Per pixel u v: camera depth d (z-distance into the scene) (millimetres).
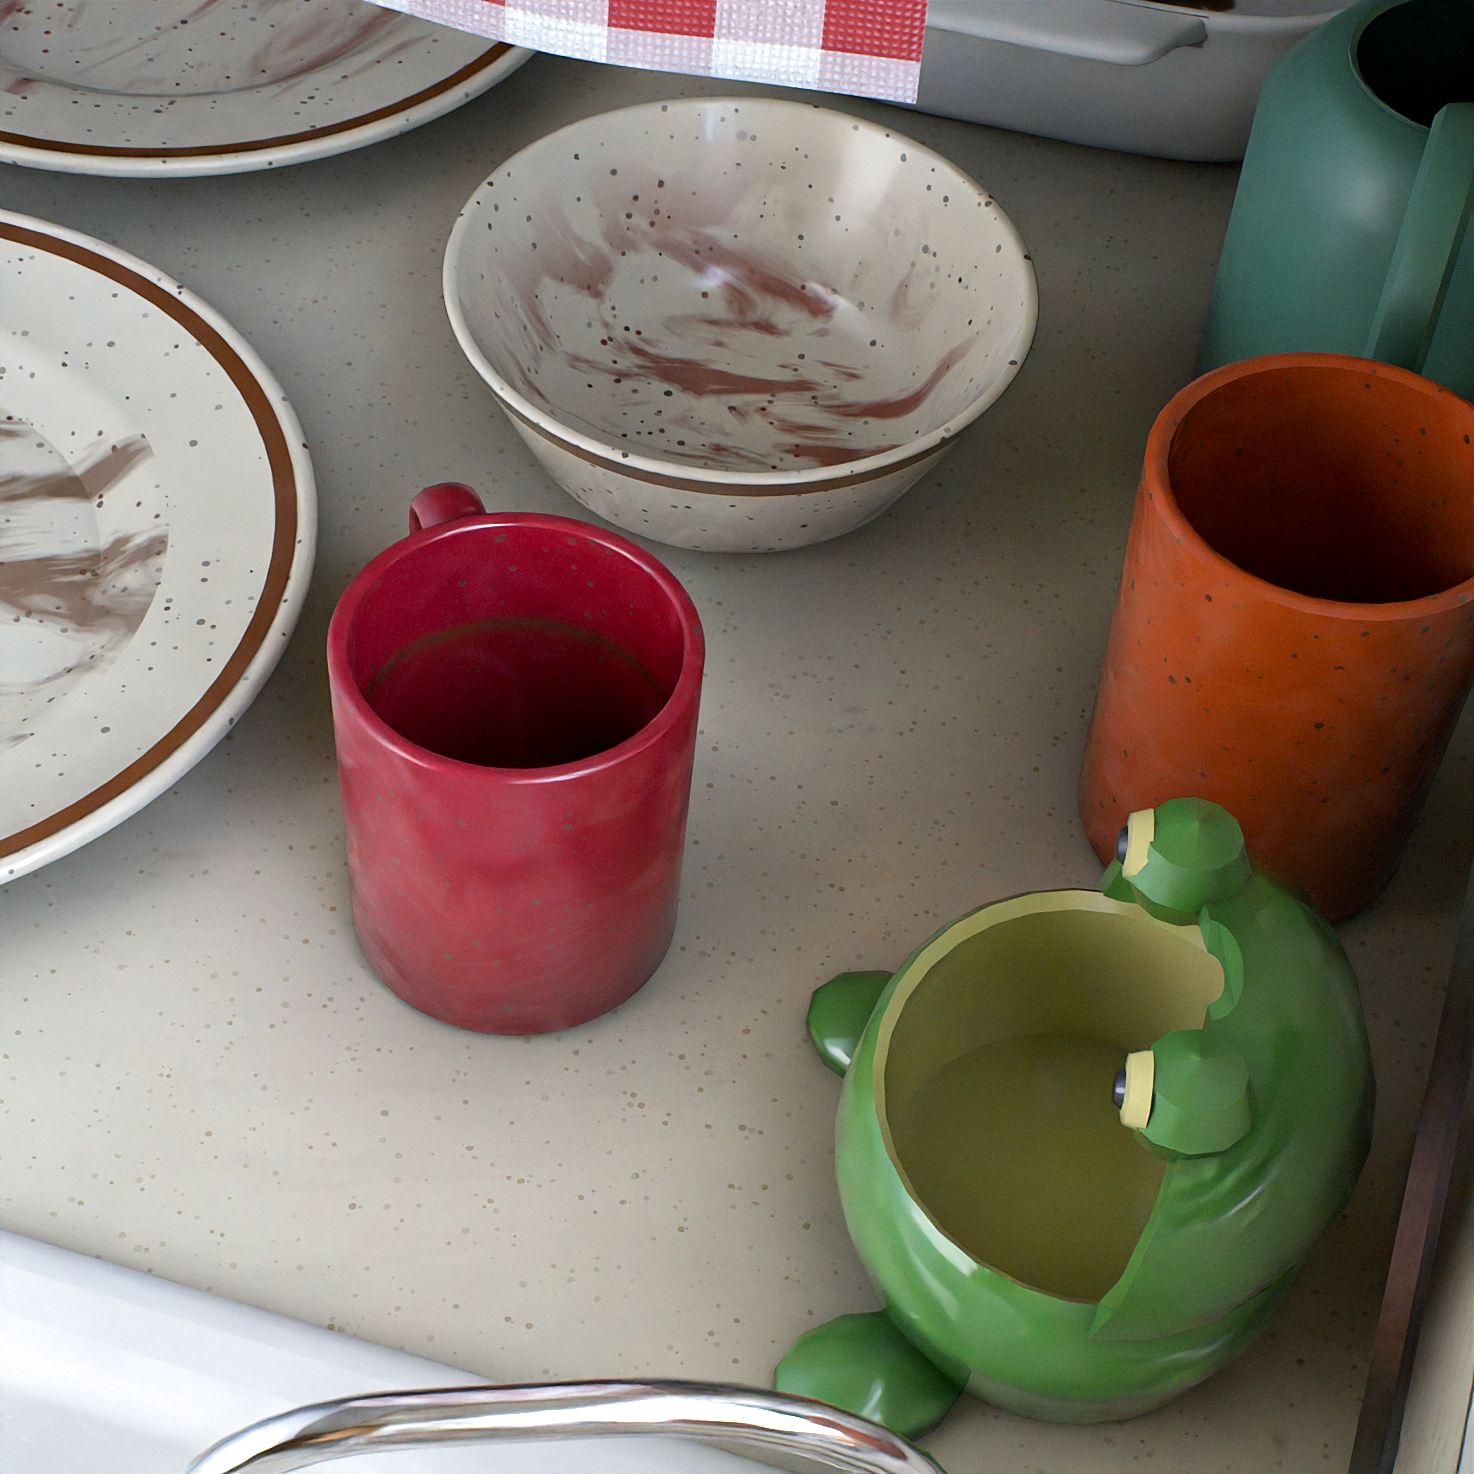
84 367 813
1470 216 738
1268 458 705
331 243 877
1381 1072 705
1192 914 611
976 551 807
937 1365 637
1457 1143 681
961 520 814
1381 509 708
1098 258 884
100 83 907
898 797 752
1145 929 666
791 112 825
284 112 881
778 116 826
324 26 928
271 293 863
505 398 749
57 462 805
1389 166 741
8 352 819
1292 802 683
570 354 829
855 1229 634
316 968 713
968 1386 635
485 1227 670
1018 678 779
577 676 707
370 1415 408
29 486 799
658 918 694
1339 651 643
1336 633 638
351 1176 678
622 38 496
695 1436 415
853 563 803
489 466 821
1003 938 671
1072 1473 637
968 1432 642
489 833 640
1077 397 846
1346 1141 593
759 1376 649
